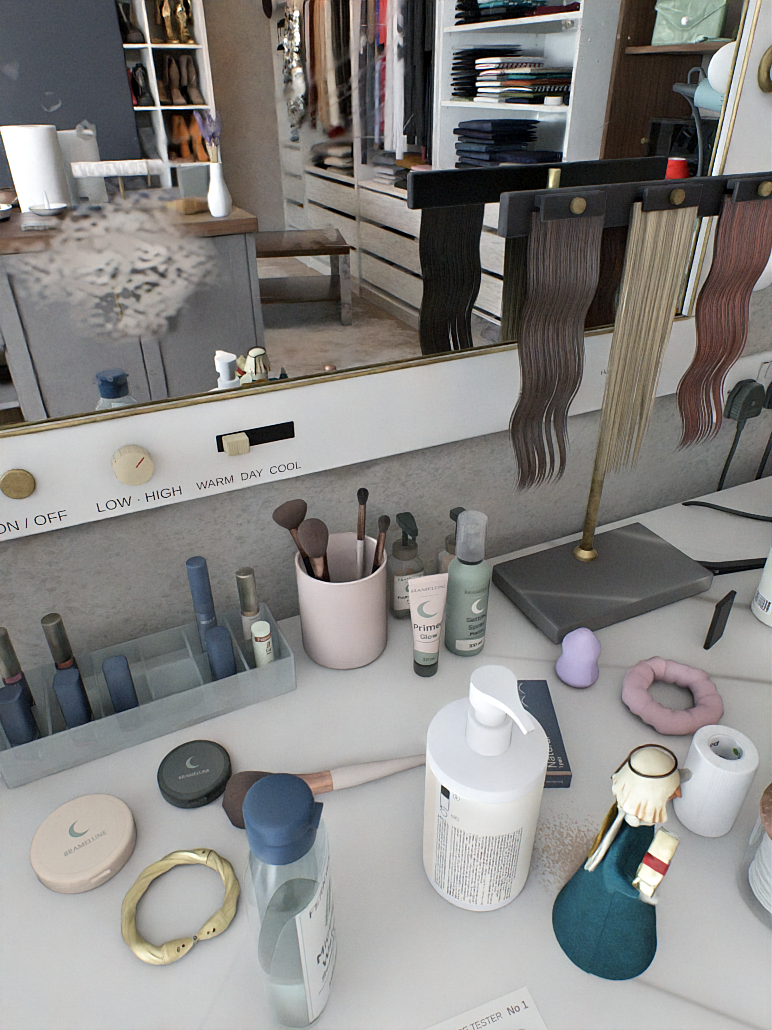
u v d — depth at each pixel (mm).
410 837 530
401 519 689
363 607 643
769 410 985
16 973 451
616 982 444
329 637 657
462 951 460
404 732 615
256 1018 428
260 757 593
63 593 660
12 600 642
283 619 745
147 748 602
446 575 624
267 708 639
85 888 493
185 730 618
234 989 442
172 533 679
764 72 656
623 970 441
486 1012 429
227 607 749
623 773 401
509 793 414
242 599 653
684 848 520
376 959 457
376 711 635
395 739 608
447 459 780
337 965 454
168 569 696
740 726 617
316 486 723
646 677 640
